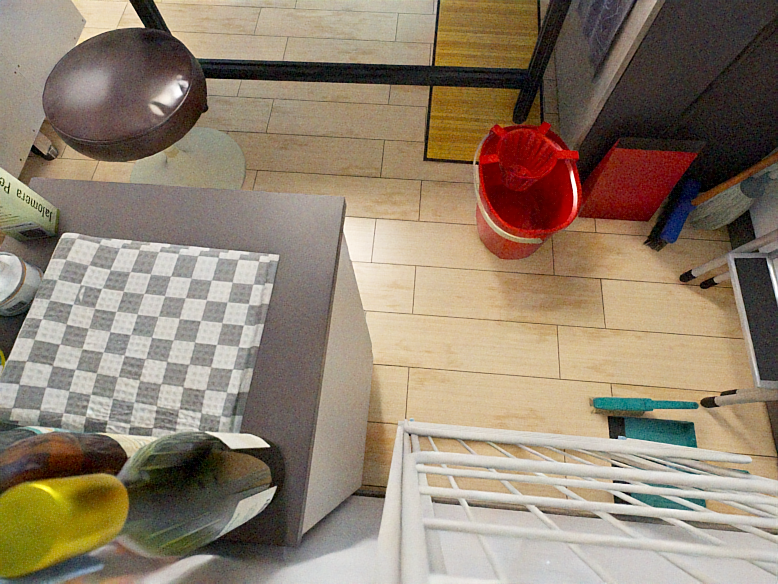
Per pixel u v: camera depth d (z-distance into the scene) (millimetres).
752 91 1155
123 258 535
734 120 1251
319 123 1715
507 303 1434
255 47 1868
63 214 566
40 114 1520
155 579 350
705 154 1391
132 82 1174
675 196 1512
